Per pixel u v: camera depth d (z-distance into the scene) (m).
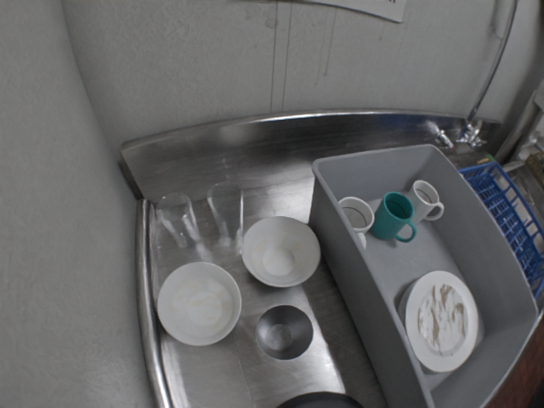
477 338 0.343
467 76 0.464
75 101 0.245
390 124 0.536
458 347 0.310
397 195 0.480
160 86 0.334
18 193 0.129
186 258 0.468
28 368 0.080
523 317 0.246
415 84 0.471
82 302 0.207
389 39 0.355
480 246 0.392
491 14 0.250
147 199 0.499
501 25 0.272
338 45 0.357
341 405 0.281
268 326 0.369
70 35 0.186
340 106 0.487
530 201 0.752
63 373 0.121
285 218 0.467
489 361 0.235
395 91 0.481
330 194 0.364
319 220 0.454
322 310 0.416
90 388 0.148
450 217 0.478
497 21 0.264
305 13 0.293
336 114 0.468
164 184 0.482
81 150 0.270
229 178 0.534
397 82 0.458
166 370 0.304
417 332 0.340
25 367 0.077
